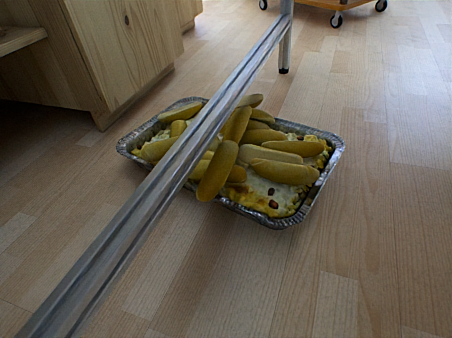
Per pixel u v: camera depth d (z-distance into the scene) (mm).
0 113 1088
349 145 782
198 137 489
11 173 811
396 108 898
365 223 592
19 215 688
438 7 1622
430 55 1163
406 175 682
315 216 615
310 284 507
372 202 631
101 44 774
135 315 492
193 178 631
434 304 465
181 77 1199
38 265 581
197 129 523
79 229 641
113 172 778
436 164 701
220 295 505
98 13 748
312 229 591
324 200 646
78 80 805
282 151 642
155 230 622
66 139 918
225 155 575
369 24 1502
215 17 1838
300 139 701
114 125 958
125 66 875
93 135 923
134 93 936
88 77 784
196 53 1391
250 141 698
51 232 641
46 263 583
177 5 1395
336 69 1137
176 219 640
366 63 1156
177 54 1140
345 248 553
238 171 603
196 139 485
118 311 499
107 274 323
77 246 608
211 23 1746
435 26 1403
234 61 1280
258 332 456
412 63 1123
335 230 585
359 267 522
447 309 458
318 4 1472
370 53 1226
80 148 875
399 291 485
